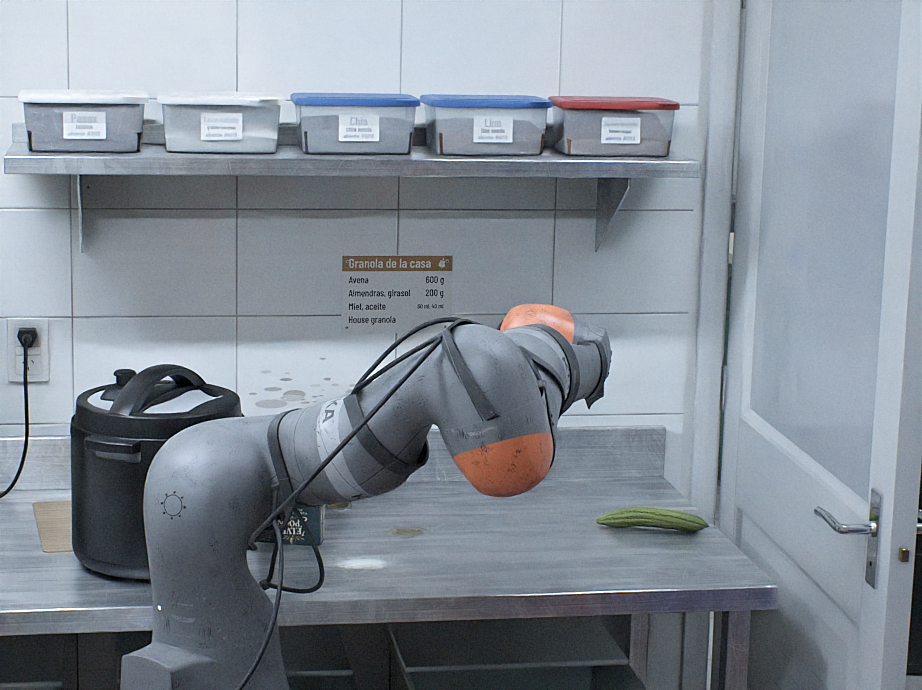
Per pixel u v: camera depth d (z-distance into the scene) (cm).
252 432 256.9
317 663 338.6
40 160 318.7
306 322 358.4
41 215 346.4
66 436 353.0
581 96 349.8
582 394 269.0
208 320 355.3
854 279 305.1
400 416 240.3
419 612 298.8
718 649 380.0
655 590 304.8
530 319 273.0
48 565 309.7
